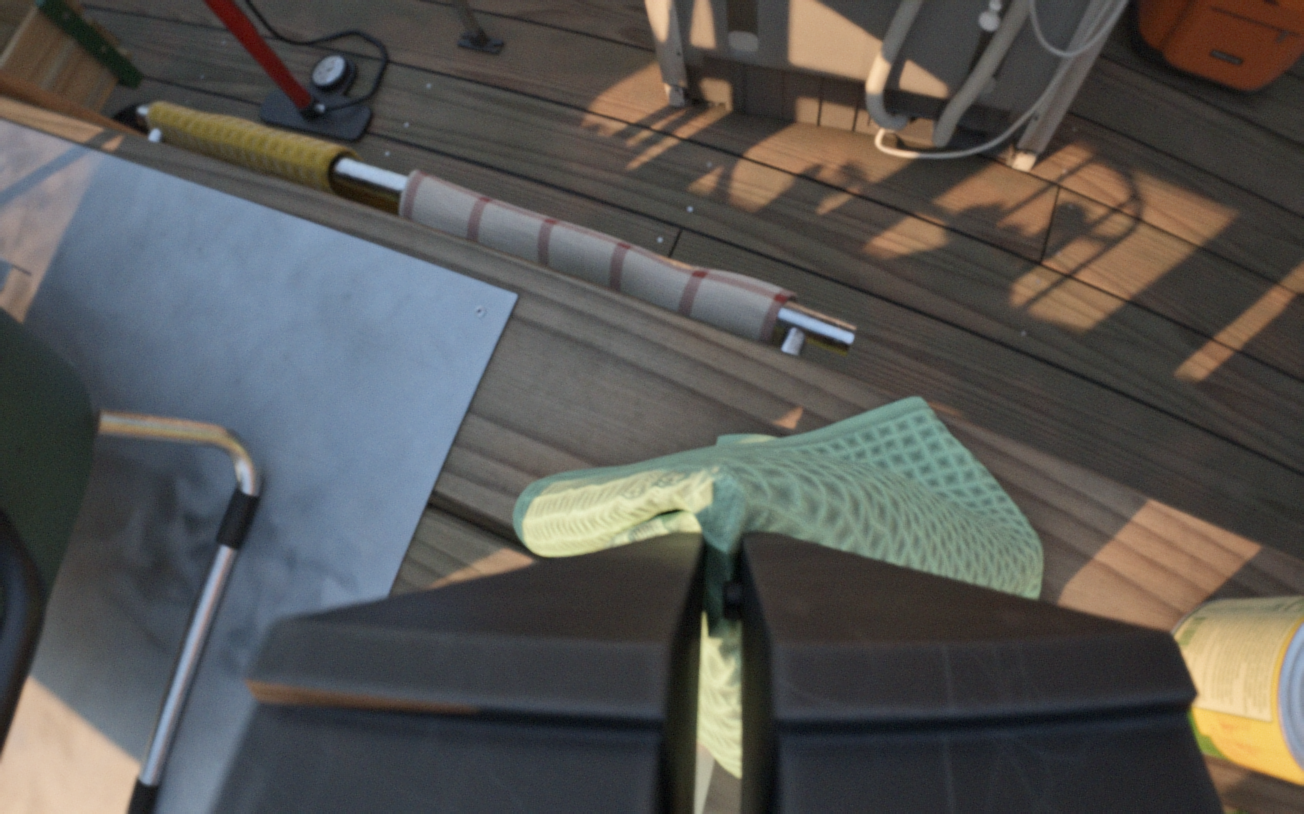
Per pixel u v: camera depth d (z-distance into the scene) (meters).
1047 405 1.171
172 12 1.563
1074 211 1.227
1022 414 1.173
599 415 0.394
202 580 0.386
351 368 0.412
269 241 0.435
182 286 0.437
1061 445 1.157
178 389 0.423
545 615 0.055
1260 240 1.179
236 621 0.392
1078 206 1.228
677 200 1.306
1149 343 1.170
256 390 0.417
